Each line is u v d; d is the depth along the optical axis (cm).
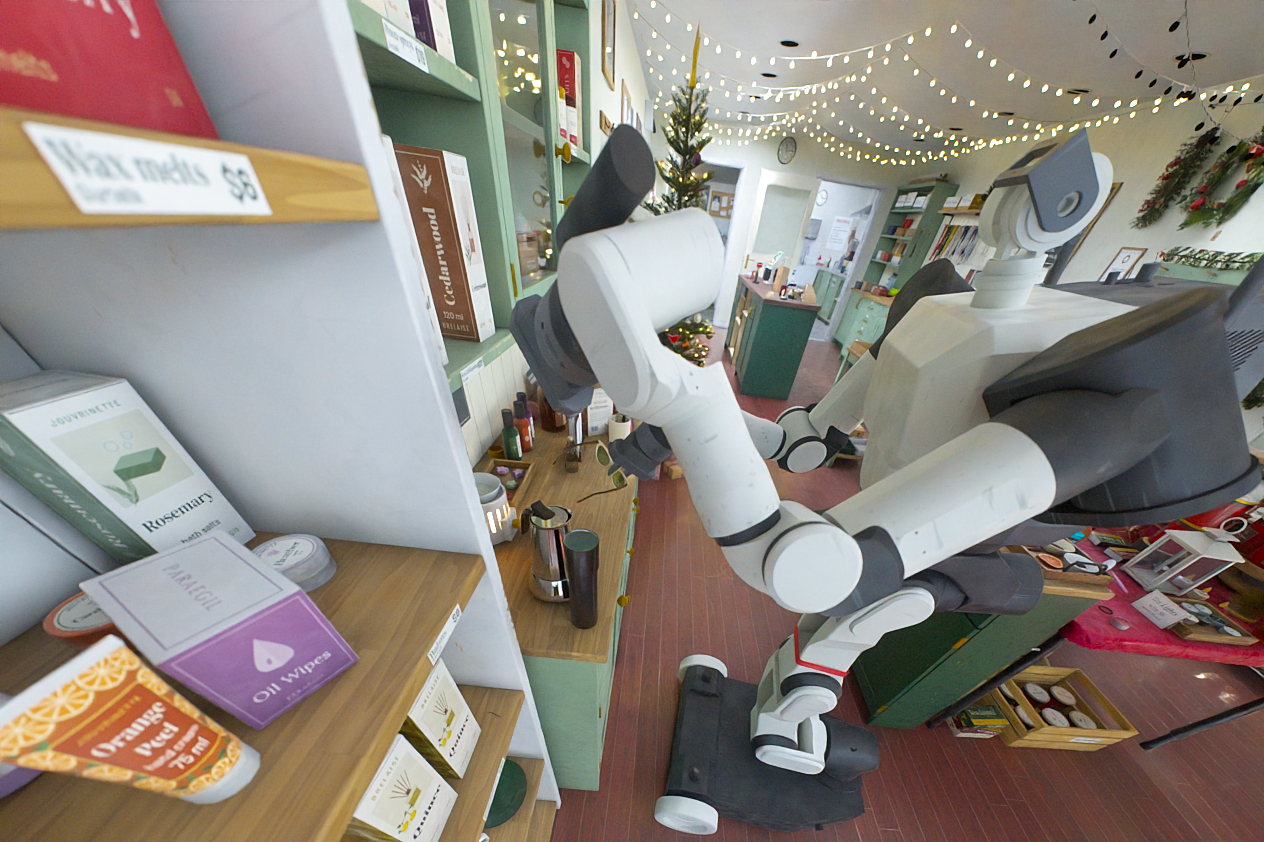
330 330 27.4
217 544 27.6
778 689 99.5
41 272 25.8
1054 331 35.0
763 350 407.9
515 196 90.5
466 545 41.9
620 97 280.8
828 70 321.5
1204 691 188.4
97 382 28.8
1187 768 157.2
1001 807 138.1
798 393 466.5
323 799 24.7
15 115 10.1
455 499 37.5
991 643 112.9
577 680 74.7
